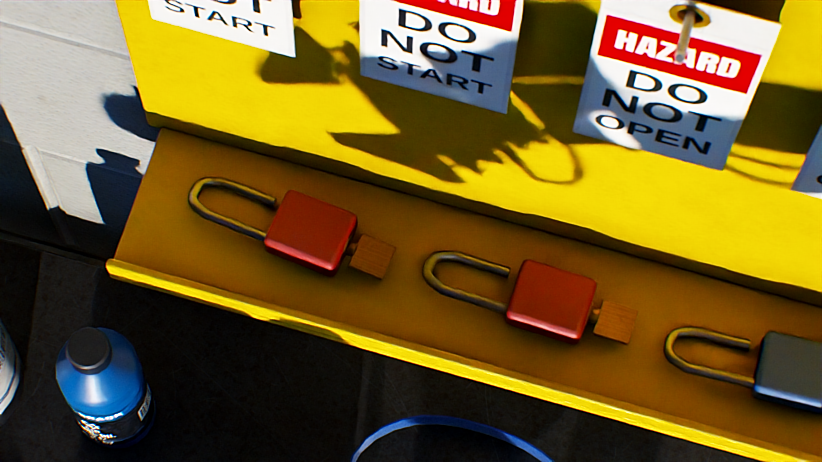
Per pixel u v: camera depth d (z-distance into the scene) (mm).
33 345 1437
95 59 1185
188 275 1184
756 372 1153
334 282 1183
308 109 1129
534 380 1150
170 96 1170
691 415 1158
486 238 1194
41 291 1451
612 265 1189
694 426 1141
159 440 1414
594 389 1163
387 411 1423
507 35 932
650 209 1122
